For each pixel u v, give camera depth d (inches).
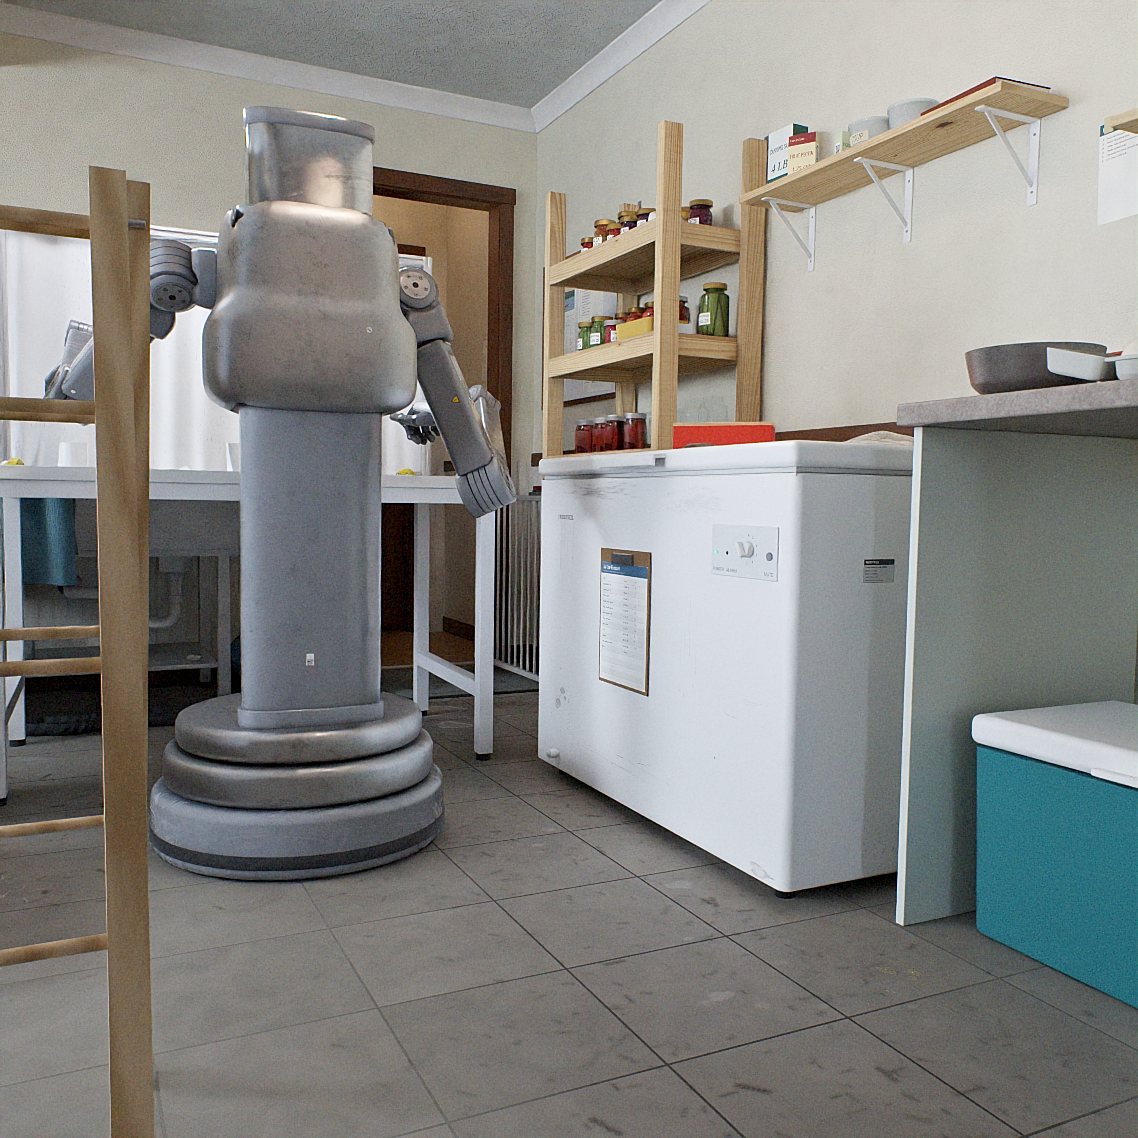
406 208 218.81
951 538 71.21
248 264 76.23
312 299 77.56
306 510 80.52
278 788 78.16
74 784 103.91
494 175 177.31
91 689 154.08
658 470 87.92
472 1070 52.90
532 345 182.57
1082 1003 61.19
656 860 84.22
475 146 175.48
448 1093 50.84
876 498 74.88
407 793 83.86
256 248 76.18
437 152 172.67
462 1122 48.50
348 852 79.07
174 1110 49.18
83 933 68.77
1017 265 90.58
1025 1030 57.90
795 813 73.63
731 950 67.51
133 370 40.94
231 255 76.72
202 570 156.05
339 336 78.09
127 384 36.97
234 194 159.19
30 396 119.74
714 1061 54.10
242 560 80.43
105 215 37.69
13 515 117.29
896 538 75.98
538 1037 56.23
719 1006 60.00
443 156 173.16
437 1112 49.26
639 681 90.93
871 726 76.19
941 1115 49.71
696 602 83.00
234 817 77.70
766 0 121.81
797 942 68.92
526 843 87.90
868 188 106.99
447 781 106.85
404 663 183.07
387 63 159.51
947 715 72.21
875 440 79.95
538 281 180.87
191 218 156.74
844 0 109.84
